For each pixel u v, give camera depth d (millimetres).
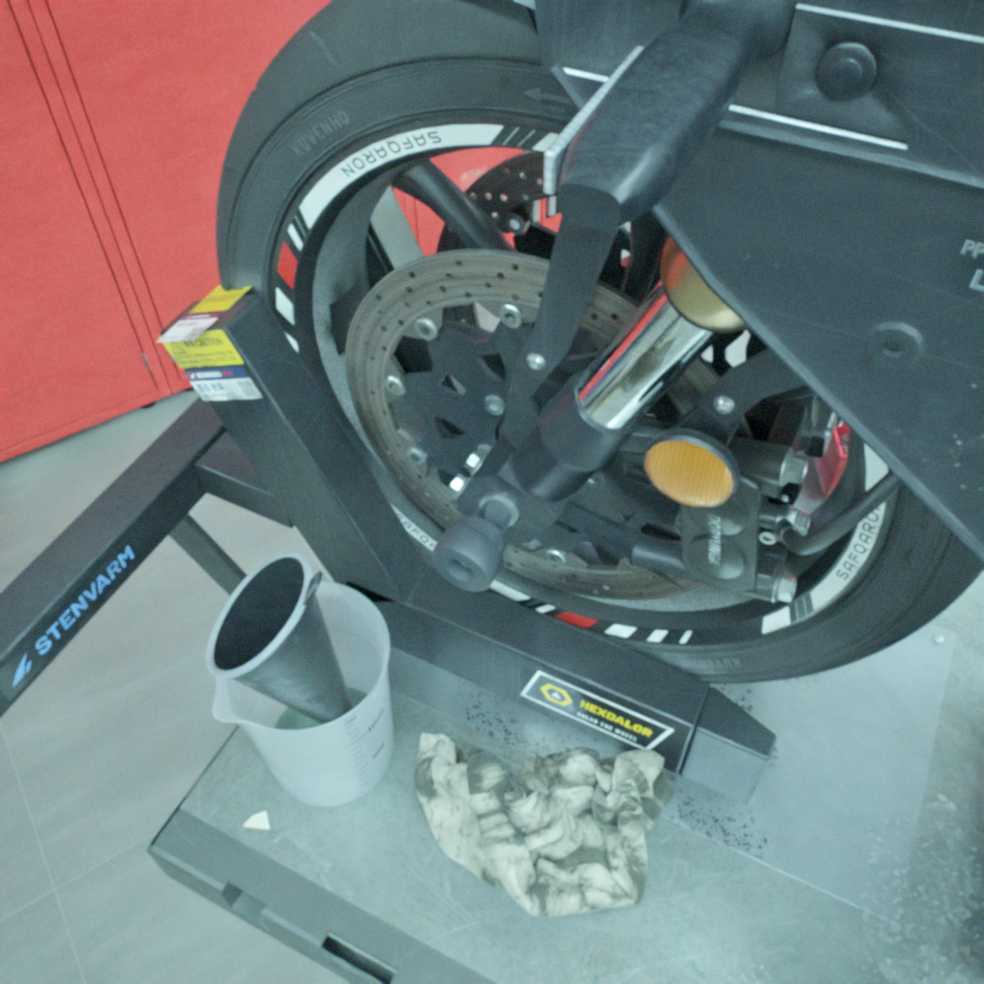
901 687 856
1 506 1903
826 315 326
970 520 360
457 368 627
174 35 1580
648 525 864
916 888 742
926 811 782
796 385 451
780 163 294
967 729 829
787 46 268
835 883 744
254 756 818
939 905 733
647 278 580
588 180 203
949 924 724
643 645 786
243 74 1688
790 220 306
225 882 750
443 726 835
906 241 293
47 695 1624
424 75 493
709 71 228
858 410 348
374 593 821
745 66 254
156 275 1850
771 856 758
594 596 740
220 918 1383
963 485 350
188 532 839
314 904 738
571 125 217
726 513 547
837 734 827
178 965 1342
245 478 796
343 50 512
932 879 745
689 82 224
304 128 557
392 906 735
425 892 742
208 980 1329
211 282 1930
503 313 567
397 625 845
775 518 544
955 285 296
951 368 318
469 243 620
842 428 1049
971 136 263
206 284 1926
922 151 272
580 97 307
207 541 838
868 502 442
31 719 1595
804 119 284
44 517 1883
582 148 208
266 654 621
